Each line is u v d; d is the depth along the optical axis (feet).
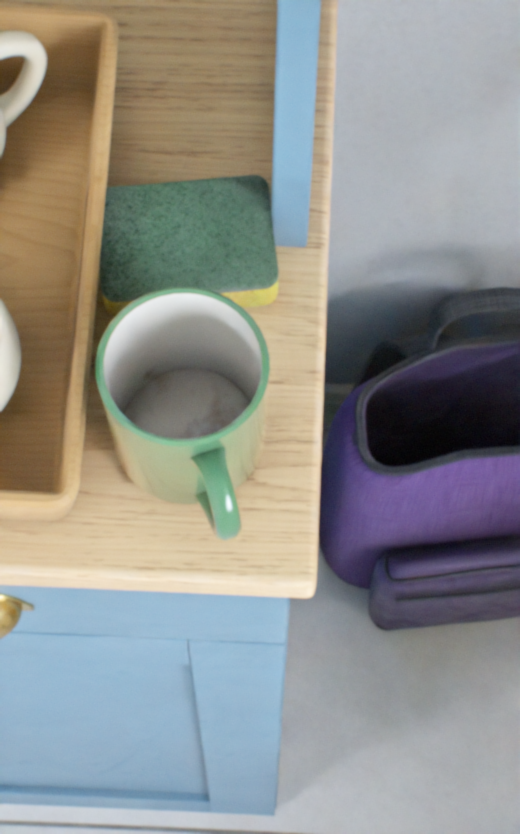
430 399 5.471
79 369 2.935
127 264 3.070
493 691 5.902
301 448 3.060
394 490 5.058
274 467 3.047
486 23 4.008
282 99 2.861
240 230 3.091
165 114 3.303
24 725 4.508
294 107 2.872
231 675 3.790
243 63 3.344
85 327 2.963
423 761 5.816
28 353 3.102
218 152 3.274
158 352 3.002
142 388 3.079
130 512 3.016
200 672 3.778
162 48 3.355
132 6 3.388
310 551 2.993
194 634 3.482
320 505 5.629
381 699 5.890
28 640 3.587
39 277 3.157
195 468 2.830
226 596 3.217
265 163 3.266
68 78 3.304
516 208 4.796
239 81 3.329
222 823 5.741
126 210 3.101
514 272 5.153
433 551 5.384
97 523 3.009
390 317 5.478
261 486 3.034
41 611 3.371
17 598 3.284
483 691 5.902
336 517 5.408
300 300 3.164
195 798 5.324
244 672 3.759
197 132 3.289
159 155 3.271
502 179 4.654
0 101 3.167
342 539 5.515
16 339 2.943
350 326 5.554
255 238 3.087
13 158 3.245
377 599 5.568
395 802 5.767
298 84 2.838
